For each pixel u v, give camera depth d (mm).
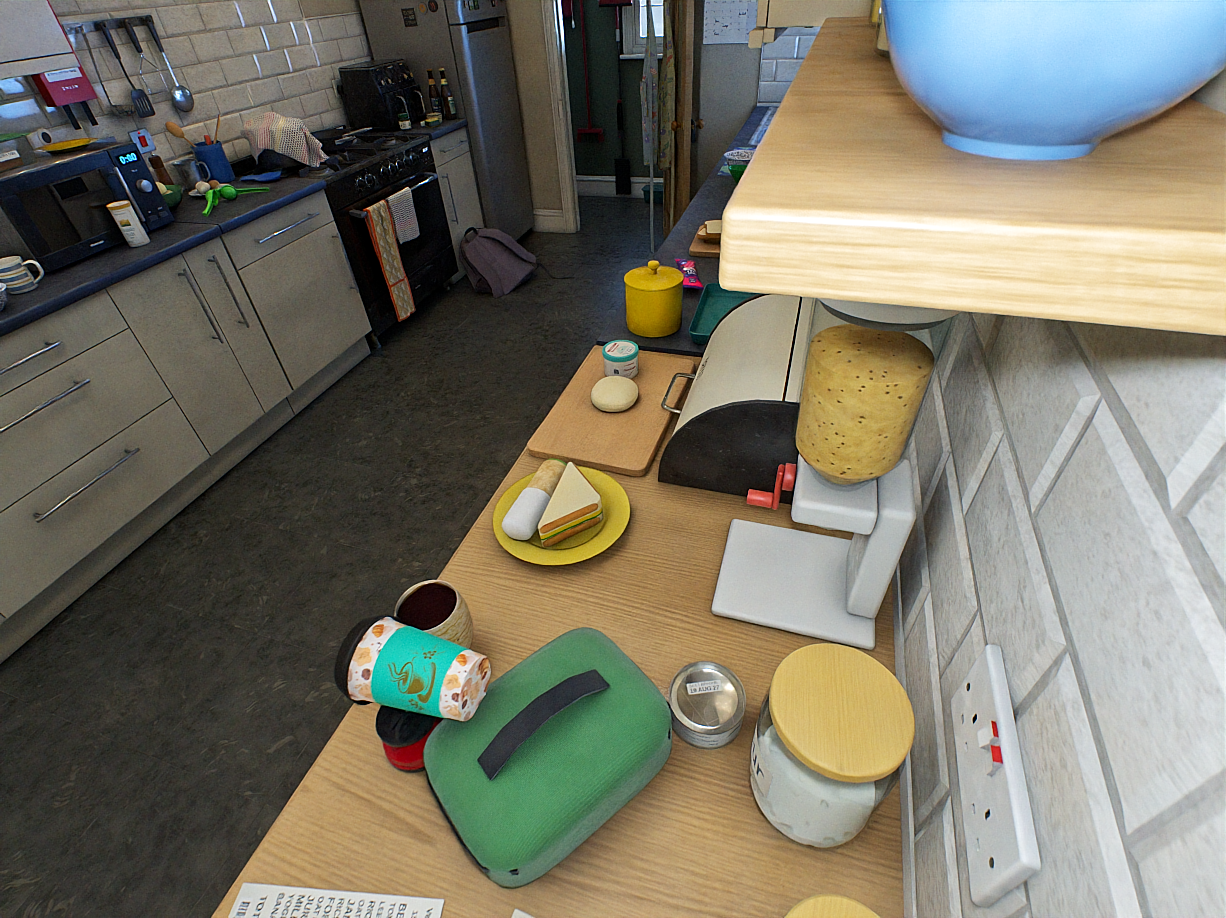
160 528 2241
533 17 3683
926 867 486
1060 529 362
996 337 550
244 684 1715
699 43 3503
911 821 552
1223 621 227
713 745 624
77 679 1752
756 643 725
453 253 3692
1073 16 169
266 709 1652
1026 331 468
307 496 2340
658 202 4946
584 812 517
